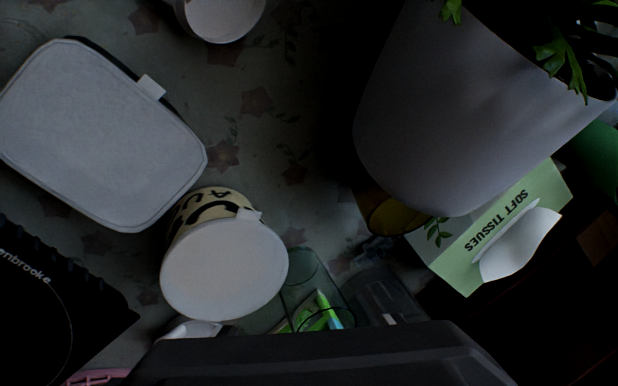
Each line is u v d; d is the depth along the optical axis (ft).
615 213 2.962
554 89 0.976
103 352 1.902
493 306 7.127
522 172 1.231
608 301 2.791
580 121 1.069
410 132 1.203
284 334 0.489
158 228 1.683
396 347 0.435
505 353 6.845
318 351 0.440
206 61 1.433
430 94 1.118
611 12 0.884
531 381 2.745
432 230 1.942
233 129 1.580
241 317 2.041
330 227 1.934
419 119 1.168
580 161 1.885
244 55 1.461
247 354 0.443
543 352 2.828
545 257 3.091
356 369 0.415
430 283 3.312
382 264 2.145
